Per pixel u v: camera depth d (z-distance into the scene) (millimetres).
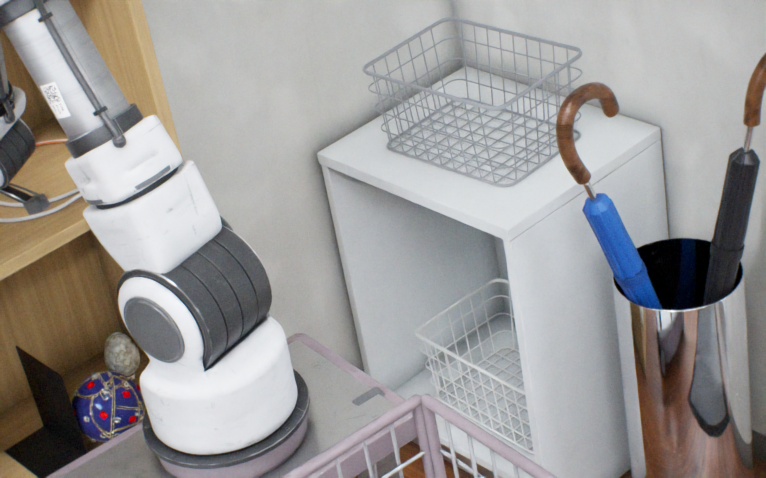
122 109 1489
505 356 2981
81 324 2438
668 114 2518
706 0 2343
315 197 2709
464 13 2778
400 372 2949
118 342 2348
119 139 1466
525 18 2664
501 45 2608
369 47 2686
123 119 1480
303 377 1724
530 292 2441
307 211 2706
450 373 2809
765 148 2397
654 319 2377
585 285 2533
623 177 2513
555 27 2619
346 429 1636
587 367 2607
